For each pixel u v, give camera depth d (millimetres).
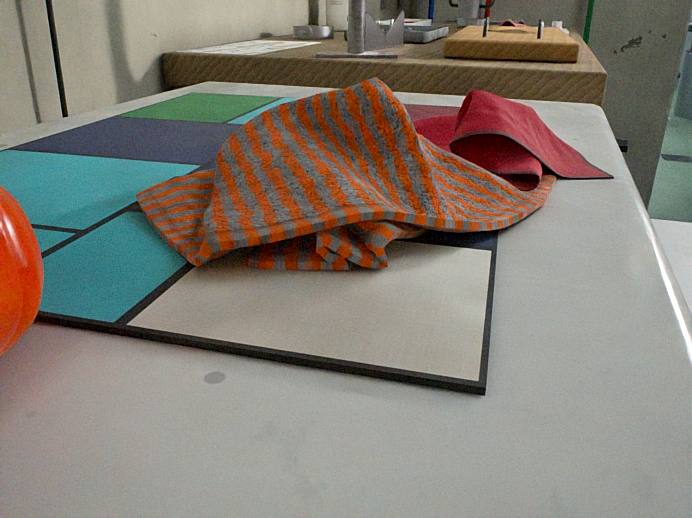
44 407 180
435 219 276
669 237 365
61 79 709
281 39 1215
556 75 763
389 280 256
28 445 165
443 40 1237
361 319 225
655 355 210
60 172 404
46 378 194
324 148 319
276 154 307
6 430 171
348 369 198
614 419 178
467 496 150
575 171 425
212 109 627
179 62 923
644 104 2402
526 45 844
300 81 874
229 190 304
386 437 170
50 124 566
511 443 168
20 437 168
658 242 316
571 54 833
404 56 904
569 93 767
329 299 240
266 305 235
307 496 150
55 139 495
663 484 154
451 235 305
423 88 822
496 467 159
